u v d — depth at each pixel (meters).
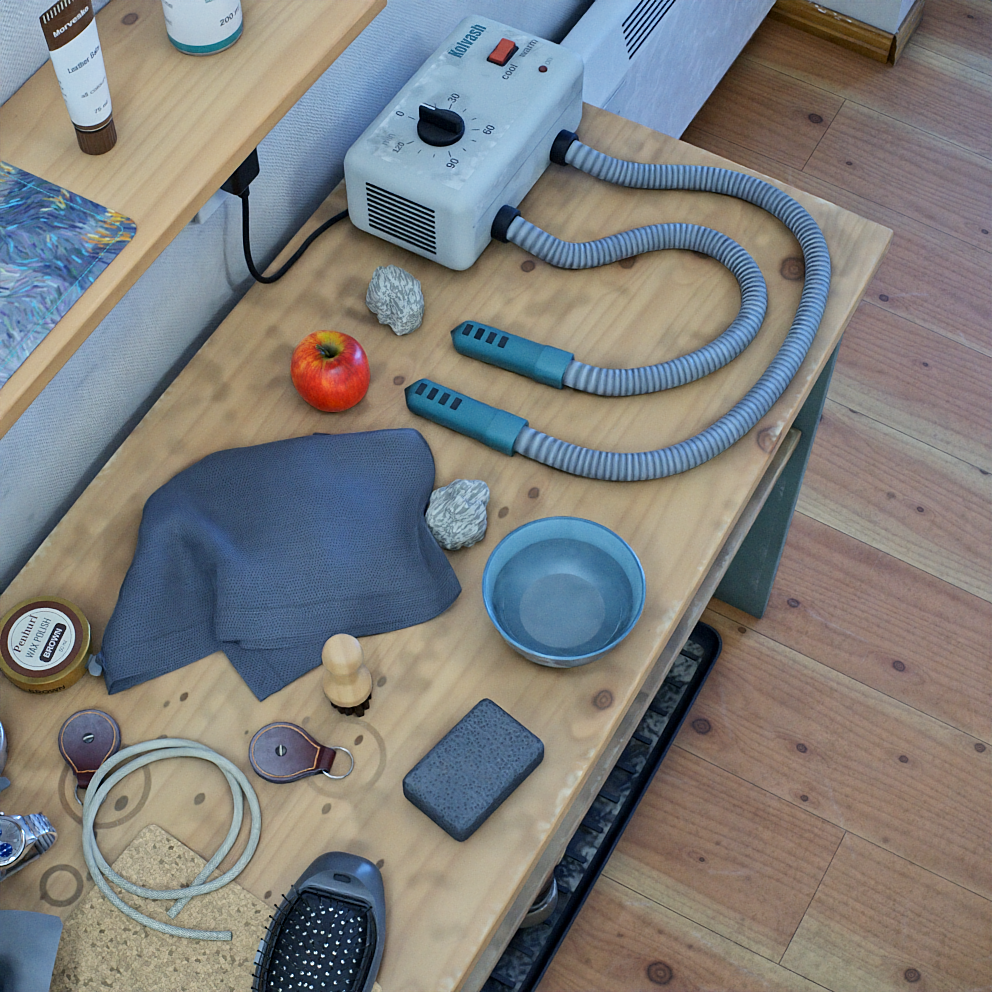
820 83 2.679
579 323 1.466
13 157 1.049
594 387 1.409
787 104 2.651
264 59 1.095
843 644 2.124
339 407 1.389
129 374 1.403
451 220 1.424
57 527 1.354
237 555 1.307
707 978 1.888
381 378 1.434
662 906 1.937
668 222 1.531
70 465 1.378
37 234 1.011
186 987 1.144
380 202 1.456
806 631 2.134
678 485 1.375
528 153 1.481
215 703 1.269
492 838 1.210
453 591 1.296
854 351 2.378
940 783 2.017
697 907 1.935
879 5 2.635
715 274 1.497
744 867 1.962
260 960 1.135
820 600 2.159
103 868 1.185
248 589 1.293
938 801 2.004
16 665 1.258
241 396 1.424
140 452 1.394
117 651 1.272
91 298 0.984
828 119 2.634
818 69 2.698
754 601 2.116
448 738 1.220
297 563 1.310
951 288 2.444
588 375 1.408
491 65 1.495
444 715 1.264
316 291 1.486
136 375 1.415
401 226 1.467
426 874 1.195
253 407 1.418
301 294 1.485
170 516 1.318
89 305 0.981
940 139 2.613
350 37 1.120
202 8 1.061
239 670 1.281
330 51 1.104
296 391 1.427
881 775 2.025
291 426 1.407
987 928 1.913
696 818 1.997
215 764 1.241
